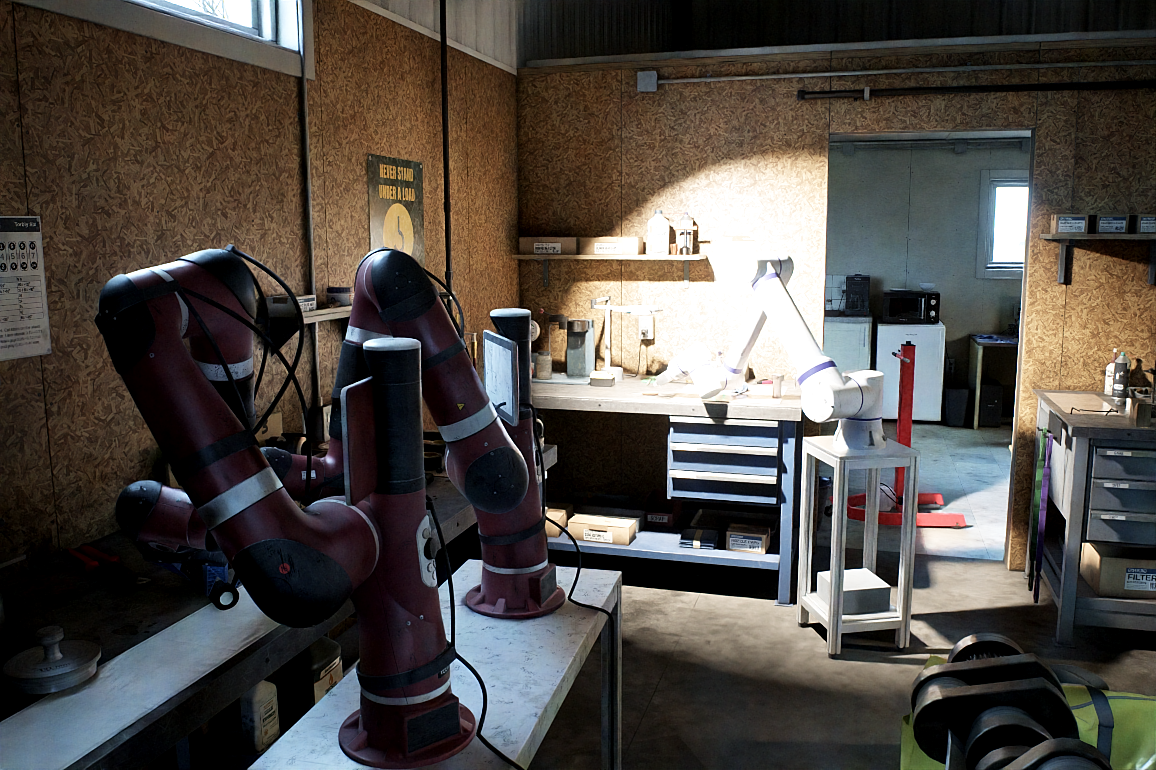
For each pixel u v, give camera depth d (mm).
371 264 1617
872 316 8538
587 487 5077
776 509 4798
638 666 3555
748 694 3327
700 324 4767
